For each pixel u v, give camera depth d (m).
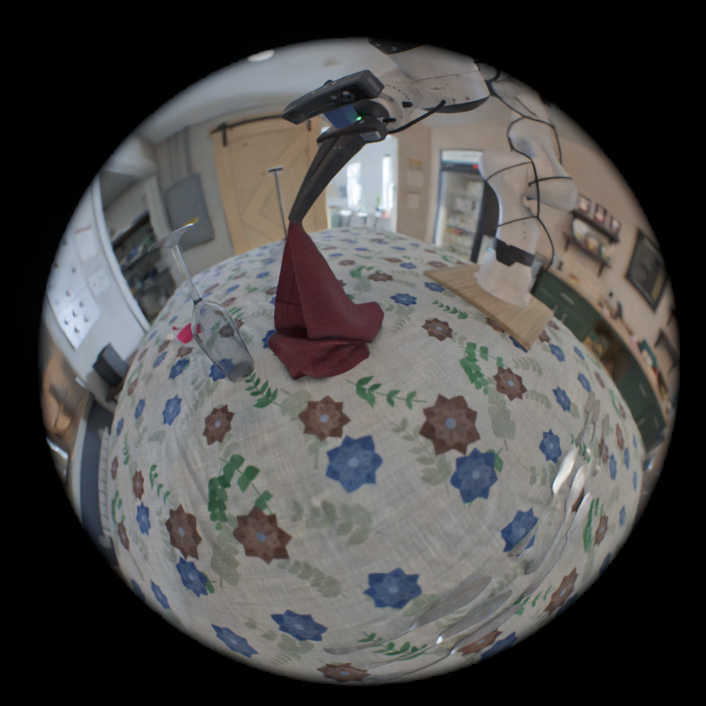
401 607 0.057
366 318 0.265
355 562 0.099
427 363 0.248
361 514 0.132
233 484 0.143
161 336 0.349
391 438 0.183
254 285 0.462
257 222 1.315
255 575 0.075
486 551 0.084
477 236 1.242
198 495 0.123
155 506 0.087
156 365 0.267
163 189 0.454
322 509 0.135
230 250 1.386
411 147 1.233
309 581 0.081
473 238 1.249
